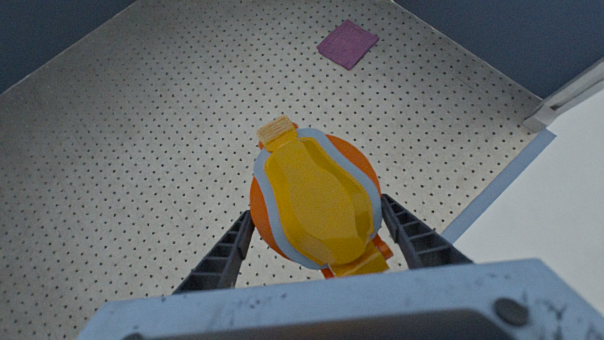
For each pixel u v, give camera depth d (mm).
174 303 70
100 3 758
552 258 1203
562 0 440
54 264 579
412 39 667
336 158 147
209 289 113
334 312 61
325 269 137
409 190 549
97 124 685
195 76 700
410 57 650
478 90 603
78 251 583
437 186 546
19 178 658
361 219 134
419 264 99
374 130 599
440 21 641
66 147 673
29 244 600
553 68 520
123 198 612
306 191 135
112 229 591
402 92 622
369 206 139
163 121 667
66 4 711
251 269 533
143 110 684
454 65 630
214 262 119
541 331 52
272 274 526
